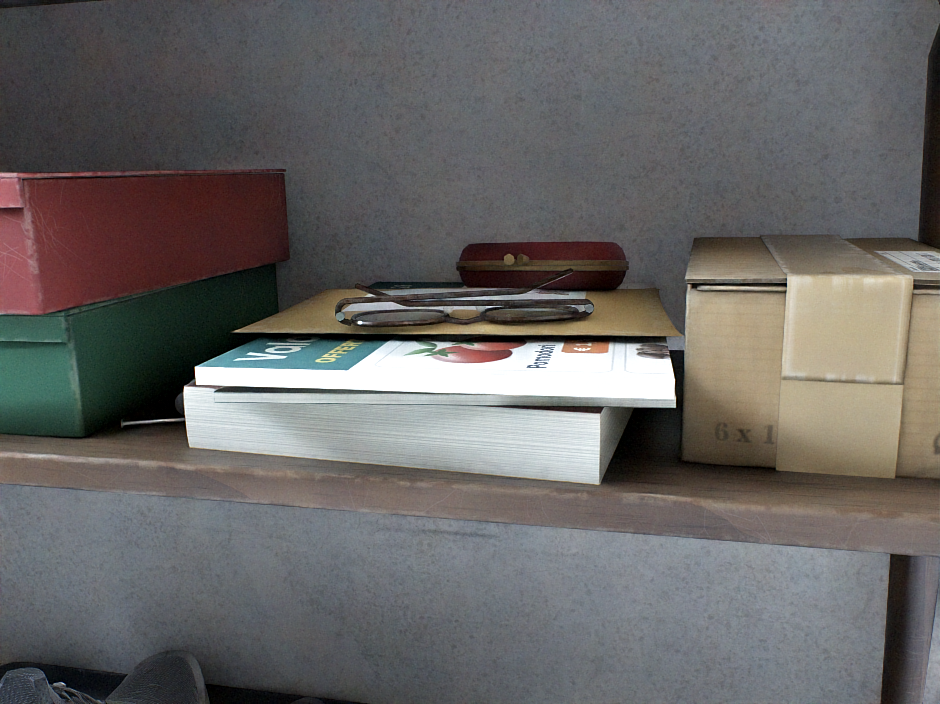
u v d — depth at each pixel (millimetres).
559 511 362
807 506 338
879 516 331
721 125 617
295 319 466
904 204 600
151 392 507
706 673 710
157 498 804
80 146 744
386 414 389
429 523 742
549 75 638
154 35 706
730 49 605
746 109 611
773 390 371
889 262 408
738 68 606
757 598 686
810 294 358
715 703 714
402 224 690
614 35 621
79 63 728
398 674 782
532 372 362
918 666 615
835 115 598
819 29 589
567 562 719
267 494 395
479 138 661
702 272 389
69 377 439
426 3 648
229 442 419
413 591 760
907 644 613
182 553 811
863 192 604
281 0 674
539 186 657
